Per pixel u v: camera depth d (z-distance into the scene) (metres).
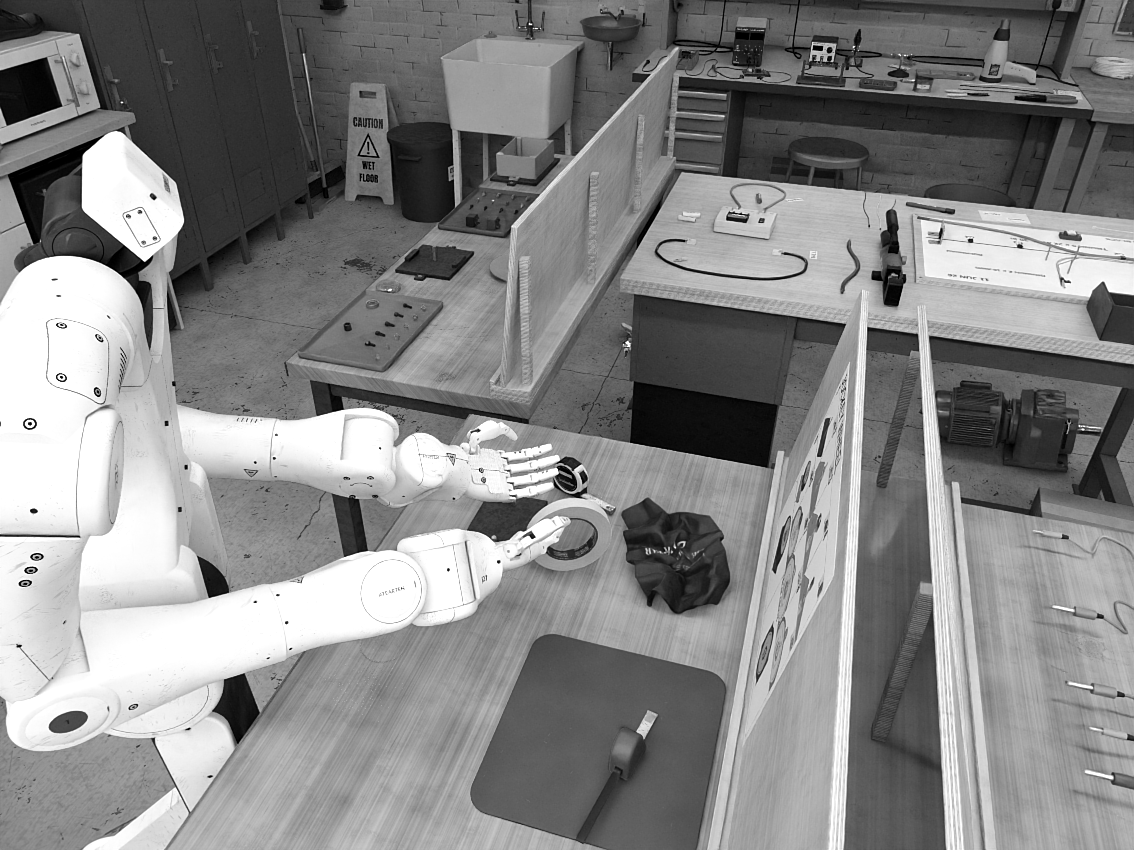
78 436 0.602
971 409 2.979
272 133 4.281
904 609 1.206
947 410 3.021
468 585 0.964
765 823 0.792
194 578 0.898
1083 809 0.997
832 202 2.548
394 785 1.016
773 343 2.135
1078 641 1.200
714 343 2.183
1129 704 1.116
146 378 0.764
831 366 1.335
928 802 0.971
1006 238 2.309
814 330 2.112
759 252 2.255
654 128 2.540
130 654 0.775
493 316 1.960
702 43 4.289
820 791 0.653
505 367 1.637
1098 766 1.043
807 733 0.748
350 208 4.884
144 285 0.854
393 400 1.812
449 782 1.020
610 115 4.689
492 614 1.233
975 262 2.184
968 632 1.160
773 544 1.312
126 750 2.067
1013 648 1.189
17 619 0.653
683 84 3.762
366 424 1.113
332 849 0.953
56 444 0.594
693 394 2.296
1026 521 1.403
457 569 0.953
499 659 1.168
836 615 0.783
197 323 3.783
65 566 0.642
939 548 0.853
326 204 4.894
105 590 0.864
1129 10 3.757
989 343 1.947
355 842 0.960
